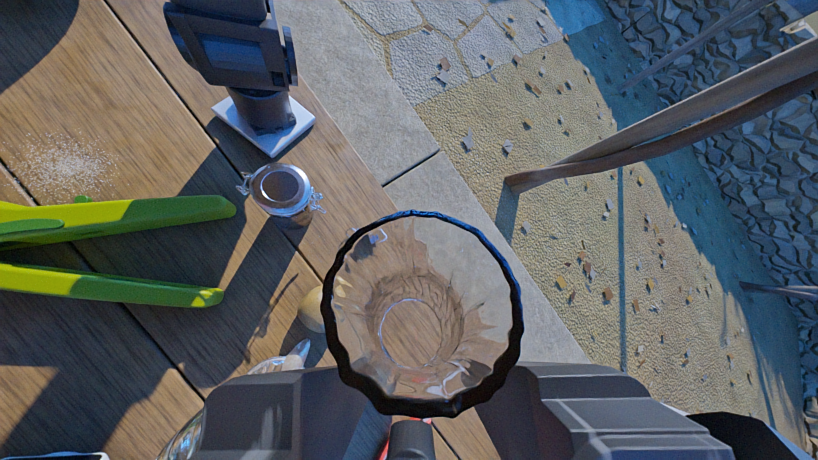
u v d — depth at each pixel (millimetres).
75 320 185
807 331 3218
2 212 161
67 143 205
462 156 1452
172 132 238
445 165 578
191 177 236
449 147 1425
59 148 203
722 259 2757
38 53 211
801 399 2777
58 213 171
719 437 53
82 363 182
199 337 212
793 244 2997
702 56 2702
